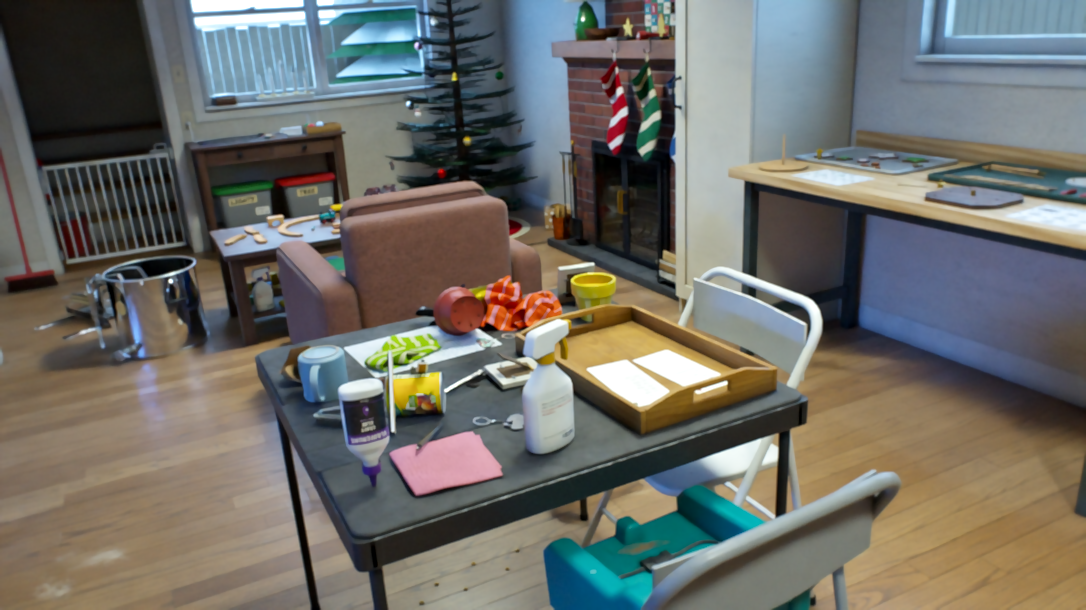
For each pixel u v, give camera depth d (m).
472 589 2.180
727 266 3.647
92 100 6.854
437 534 1.235
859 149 3.446
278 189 5.967
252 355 3.882
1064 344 2.927
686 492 1.493
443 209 2.875
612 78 4.439
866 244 3.631
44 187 5.531
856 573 2.145
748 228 3.320
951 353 3.345
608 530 2.391
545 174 6.240
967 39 3.095
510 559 2.292
